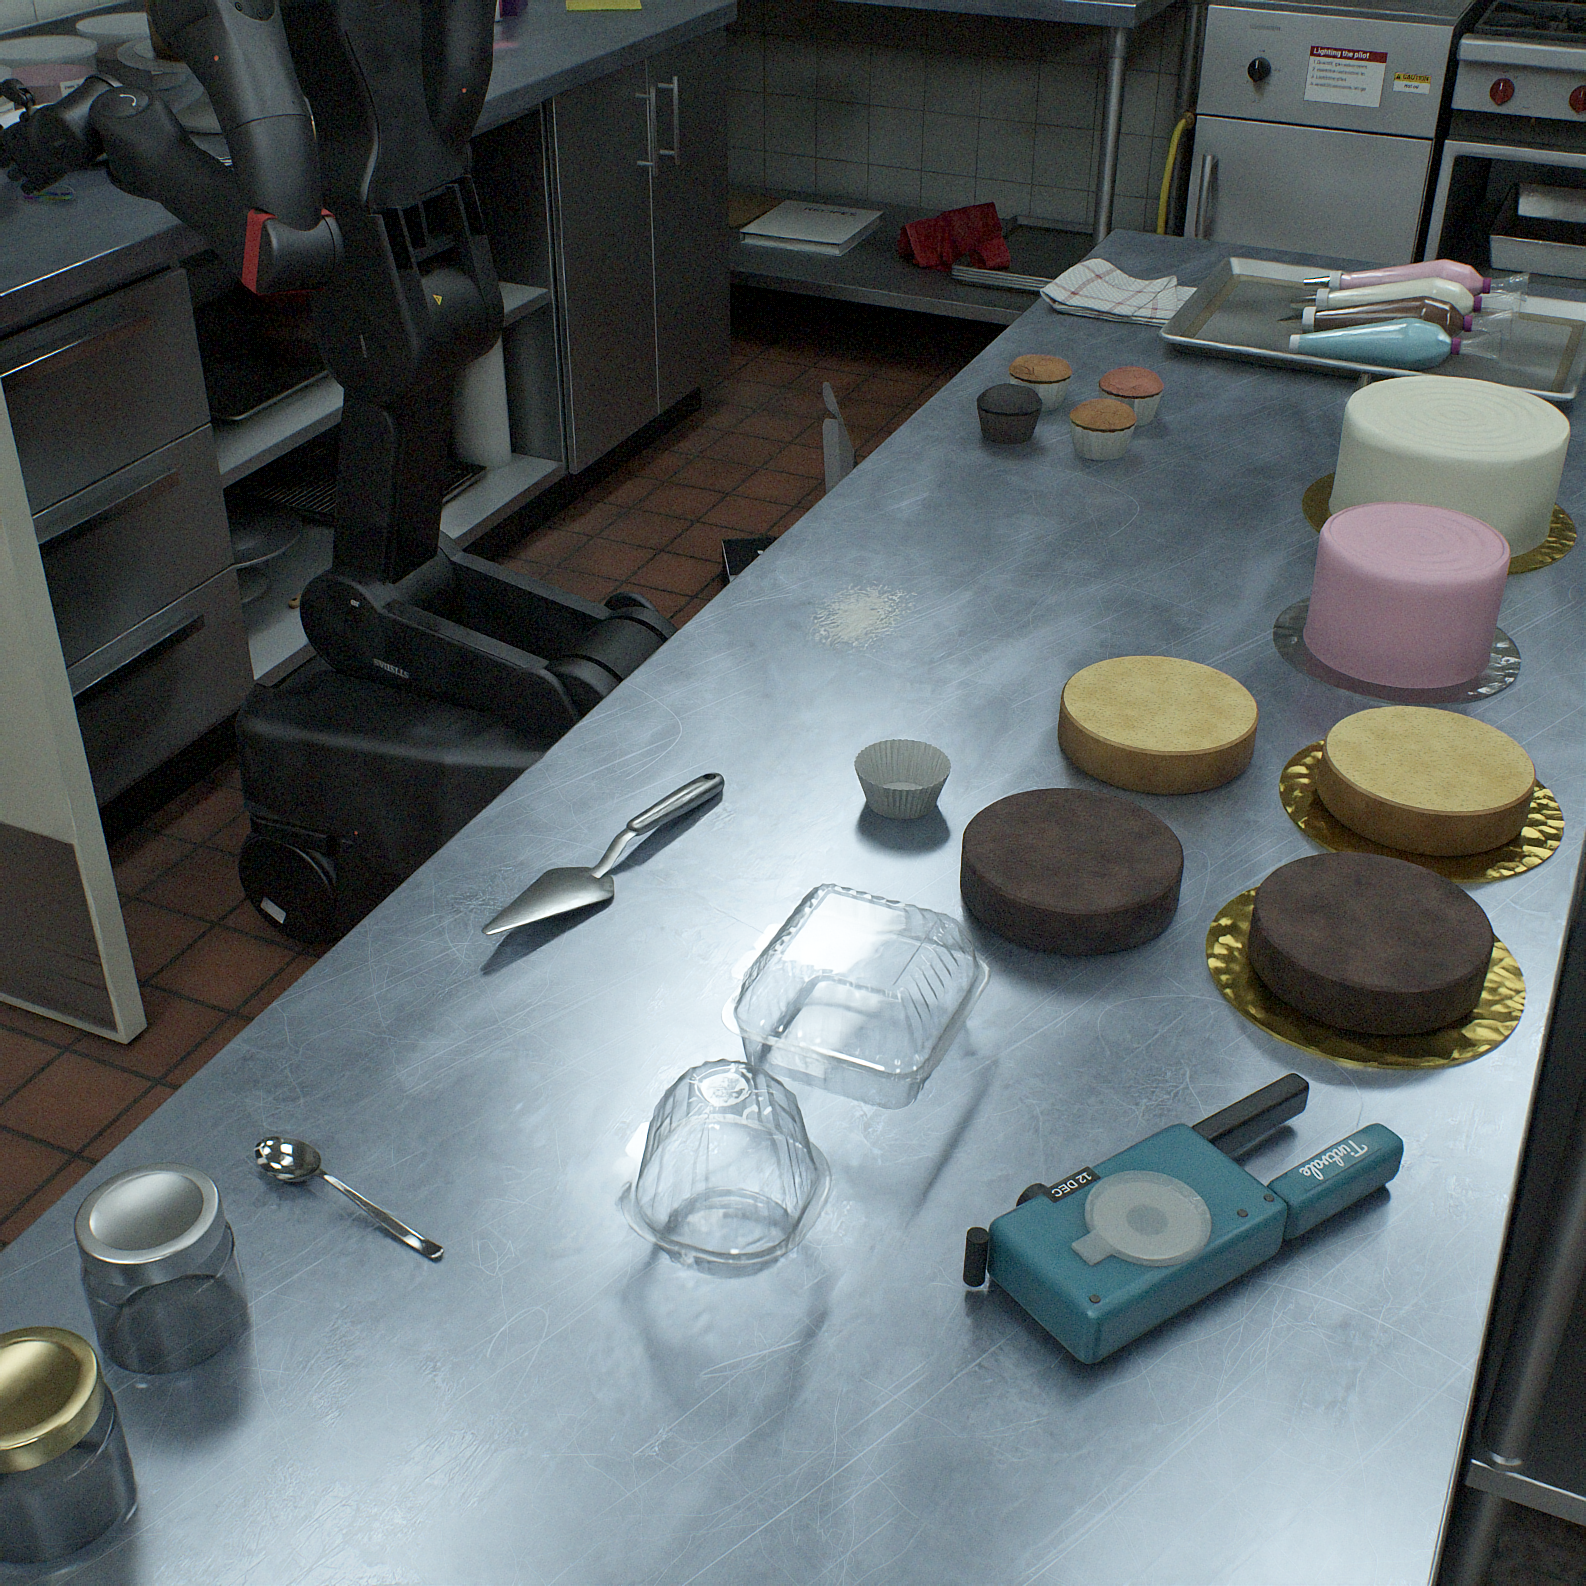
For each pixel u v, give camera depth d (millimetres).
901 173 5115
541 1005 1226
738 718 1528
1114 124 4111
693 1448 940
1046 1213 1016
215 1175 1097
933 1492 919
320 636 2649
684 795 1400
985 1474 928
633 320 3929
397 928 1294
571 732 1509
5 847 2449
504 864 1357
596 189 3678
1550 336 2270
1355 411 1796
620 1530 901
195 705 2947
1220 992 1239
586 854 1368
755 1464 932
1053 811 1347
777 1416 956
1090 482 1917
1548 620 1672
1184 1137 1067
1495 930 1296
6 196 2748
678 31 3776
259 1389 969
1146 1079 1168
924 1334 1001
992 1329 1004
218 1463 932
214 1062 1179
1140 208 4894
